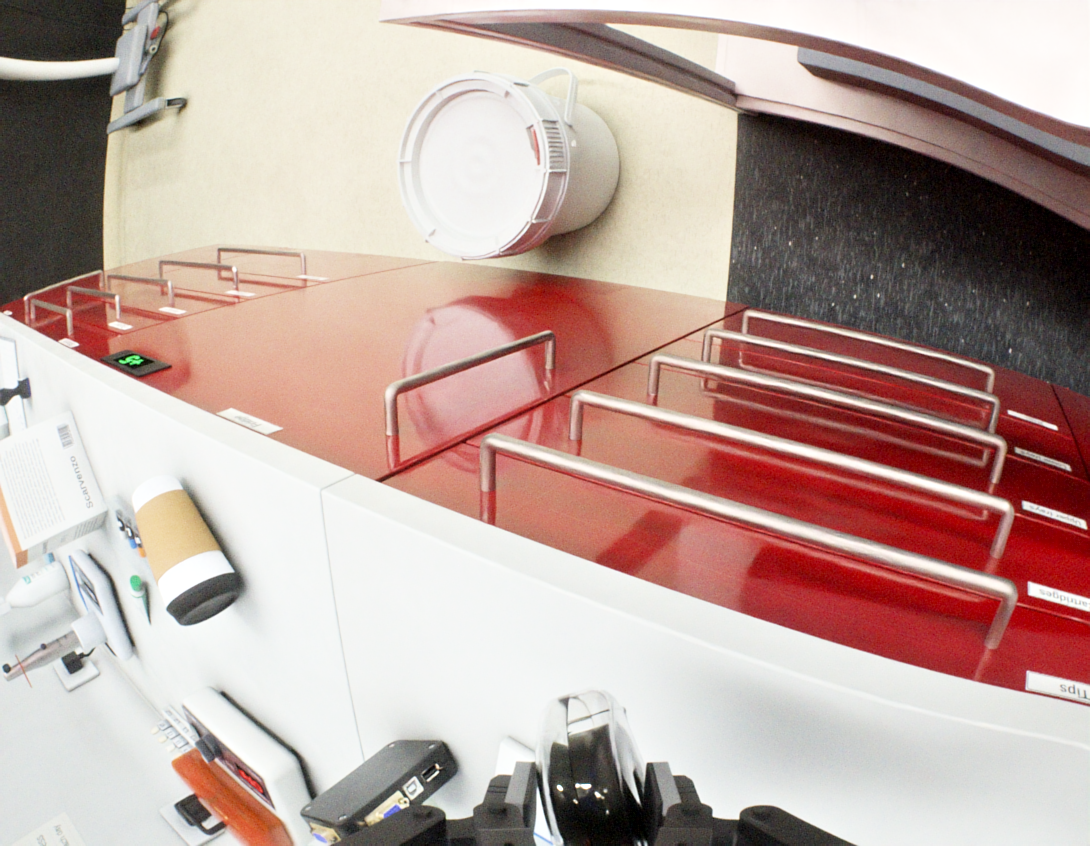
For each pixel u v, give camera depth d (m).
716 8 0.294
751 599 0.328
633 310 0.934
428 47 1.296
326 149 1.544
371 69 1.396
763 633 0.284
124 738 0.786
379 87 1.400
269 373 0.636
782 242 1.057
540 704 0.346
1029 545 0.365
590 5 0.329
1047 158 0.609
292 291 1.023
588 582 0.320
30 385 0.805
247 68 1.630
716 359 0.725
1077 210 0.623
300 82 1.529
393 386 0.496
